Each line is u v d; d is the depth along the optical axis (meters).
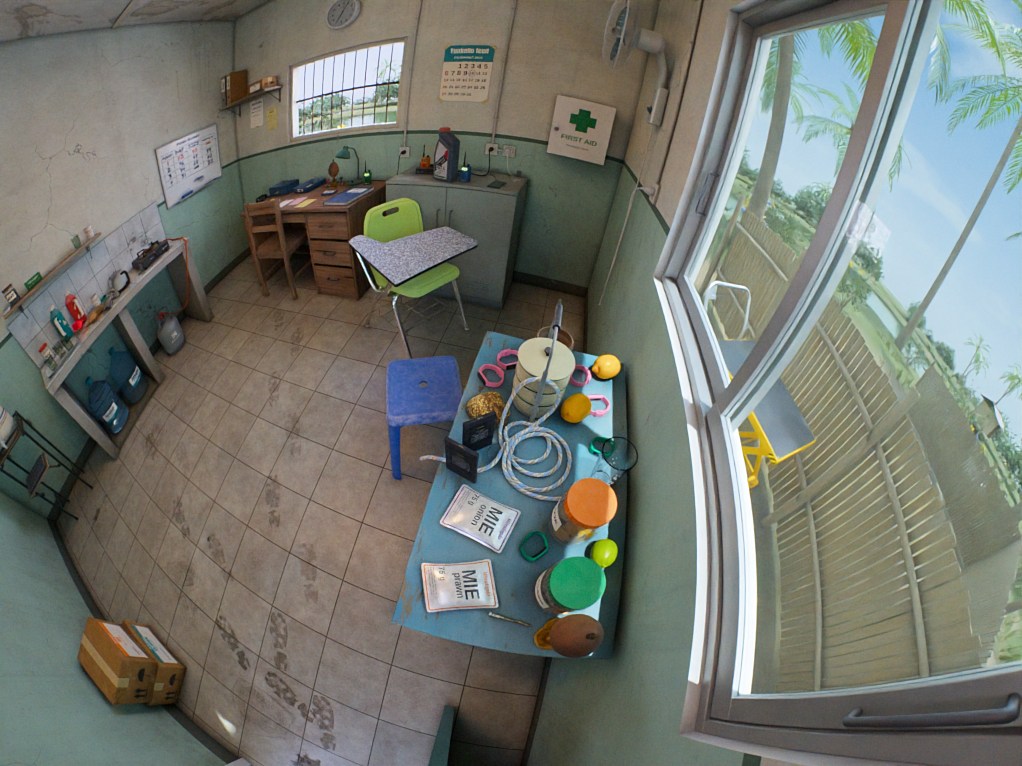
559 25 1.152
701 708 0.243
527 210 2.237
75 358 0.553
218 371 1.669
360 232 2.023
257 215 1.818
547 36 1.232
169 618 0.579
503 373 1.016
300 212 1.805
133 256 1.091
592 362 1.123
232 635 0.717
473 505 0.729
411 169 1.997
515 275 2.653
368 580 1.141
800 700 0.115
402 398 1.292
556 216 2.232
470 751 0.658
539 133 1.794
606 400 1.000
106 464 0.863
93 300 0.742
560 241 2.371
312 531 1.220
